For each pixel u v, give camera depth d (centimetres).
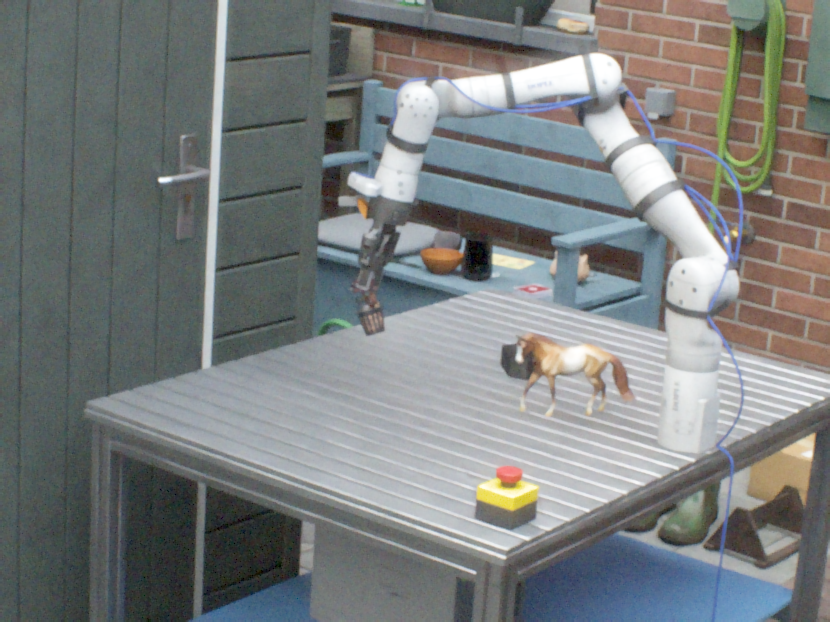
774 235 526.5
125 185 346.5
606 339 394.7
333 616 362.6
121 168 344.8
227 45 360.2
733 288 326.0
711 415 331.0
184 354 368.2
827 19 490.5
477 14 575.4
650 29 540.6
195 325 368.9
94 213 342.0
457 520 293.4
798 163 518.2
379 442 325.1
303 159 384.1
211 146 361.5
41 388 341.2
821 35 492.4
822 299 520.9
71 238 339.3
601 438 334.7
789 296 526.7
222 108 363.1
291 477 307.6
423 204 602.7
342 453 318.6
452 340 386.4
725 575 399.0
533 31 560.9
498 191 571.7
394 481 307.7
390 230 344.6
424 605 348.4
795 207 520.9
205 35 353.7
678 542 474.9
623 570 398.5
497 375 365.9
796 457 501.3
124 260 350.4
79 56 331.0
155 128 349.1
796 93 515.0
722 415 351.5
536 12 564.2
